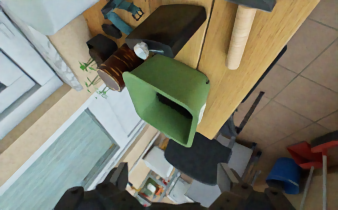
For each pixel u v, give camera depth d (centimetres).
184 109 58.9
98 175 144.9
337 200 142.8
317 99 124.6
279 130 171.9
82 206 12.6
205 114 56.0
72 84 60.1
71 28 53.1
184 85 39.1
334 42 94.2
